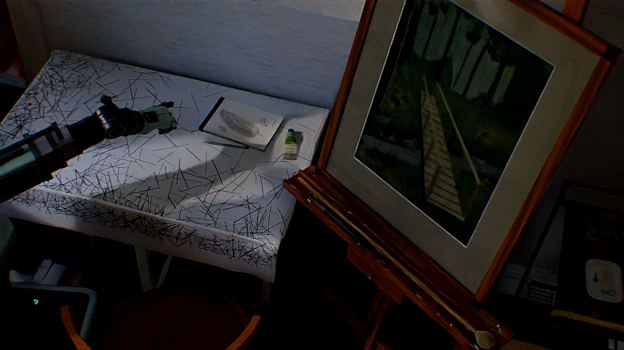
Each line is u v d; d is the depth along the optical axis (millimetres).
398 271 2041
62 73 2511
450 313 1968
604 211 2349
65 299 2569
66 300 2567
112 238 2282
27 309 1936
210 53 2524
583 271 2203
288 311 2613
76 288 2602
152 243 2250
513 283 2937
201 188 2236
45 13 2581
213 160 2307
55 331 2492
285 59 2462
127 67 2542
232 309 2312
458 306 1969
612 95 2248
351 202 2174
